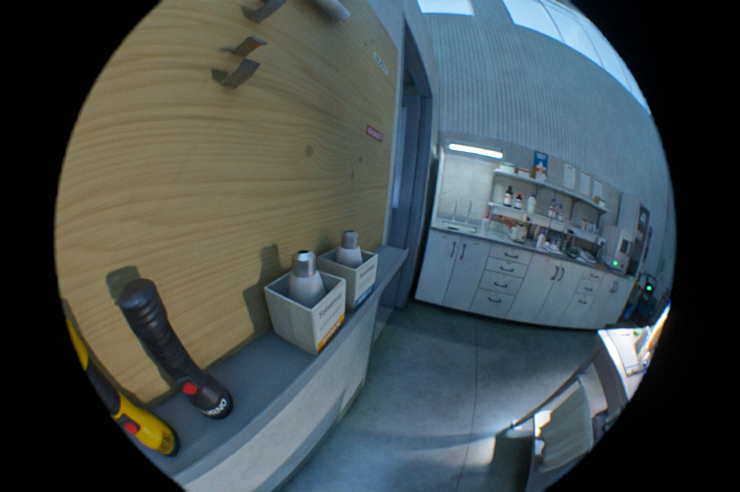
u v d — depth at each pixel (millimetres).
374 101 336
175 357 55
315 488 225
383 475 341
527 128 1322
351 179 329
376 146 395
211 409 64
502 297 1408
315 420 403
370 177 402
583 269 905
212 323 128
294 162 199
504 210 1532
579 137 927
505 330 1379
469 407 711
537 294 1220
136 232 58
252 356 157
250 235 166
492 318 1549
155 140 57
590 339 746
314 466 367
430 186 1758
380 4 227
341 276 257
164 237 83
